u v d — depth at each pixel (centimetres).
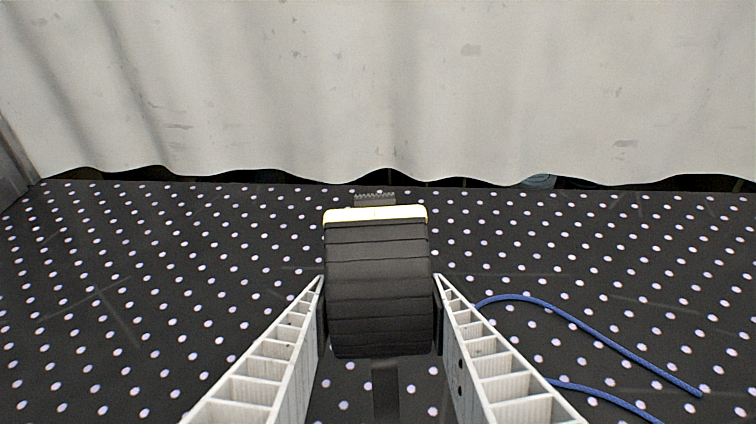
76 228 54.6
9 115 57.5
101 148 61.1
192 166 61.0
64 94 56.7
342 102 52.4
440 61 48.9
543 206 53.6
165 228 53.8
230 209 56.0
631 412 34.8
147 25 49.5
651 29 44.8
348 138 55.4
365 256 15.9
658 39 45.2
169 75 53.0
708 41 45.4
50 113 59.7
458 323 15.0
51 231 54.4
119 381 38.8
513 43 46.6
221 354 40.3
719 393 35.6
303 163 58.8
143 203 57.7
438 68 49.3
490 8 45.7
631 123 50.8
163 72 52.8
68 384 38.8
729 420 34.0
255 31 50.2
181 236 52.6
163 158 62.6
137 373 39.3
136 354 40.8
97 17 52.0
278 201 56.7
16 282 48.2
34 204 58.6
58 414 36.8
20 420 36.6
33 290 47.3
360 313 15.8
